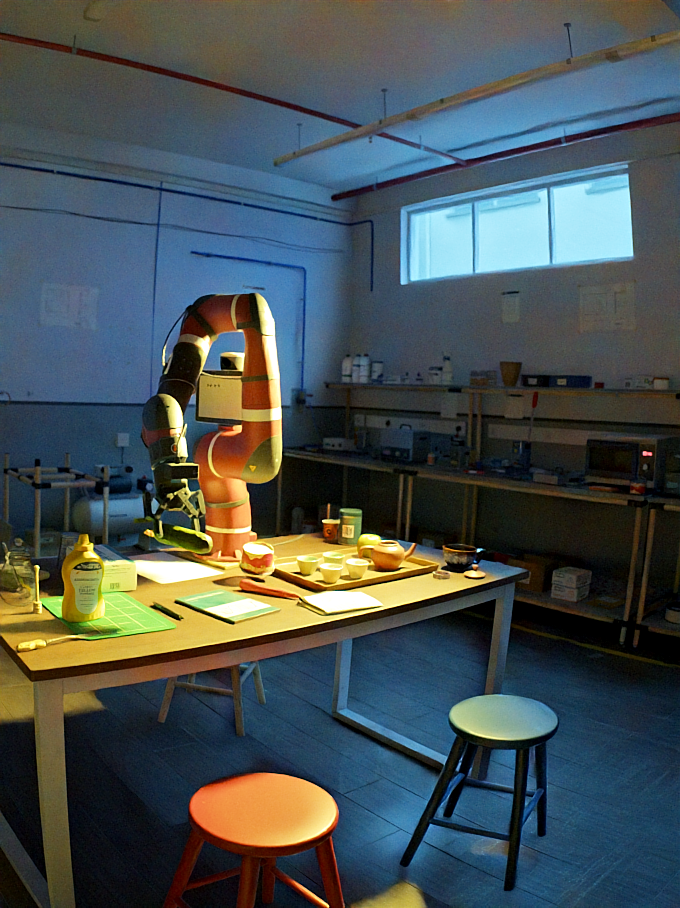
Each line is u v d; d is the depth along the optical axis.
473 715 1.648
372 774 2.127
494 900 1.360
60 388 4.786
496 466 4.514
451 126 4.285
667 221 3.723
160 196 5.154
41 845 1.648
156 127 4.610
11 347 4.609
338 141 4.080
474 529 4.829
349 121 4.151
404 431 4.784
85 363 4.880
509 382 4.442
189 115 4.375
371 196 5.944
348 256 6.115
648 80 3.177
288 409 5.772
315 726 2.511
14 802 1.860
